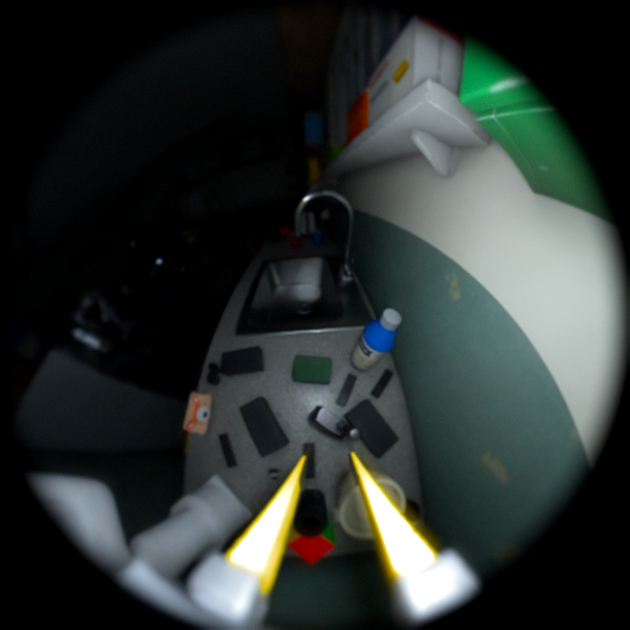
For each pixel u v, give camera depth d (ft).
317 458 0.615
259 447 0.591
